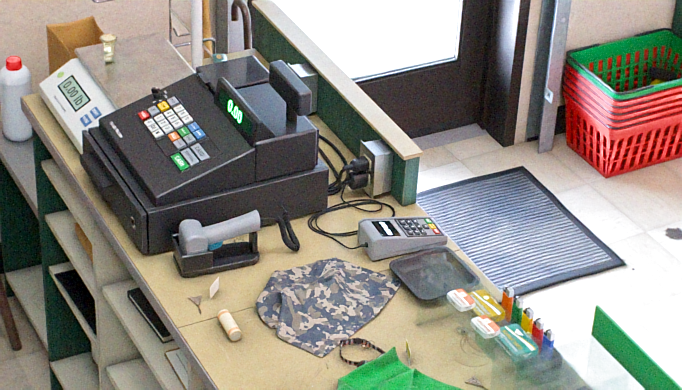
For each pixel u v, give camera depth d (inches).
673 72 220.90
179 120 140.68
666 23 223.93
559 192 213.08
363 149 143.81
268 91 142.87
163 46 156.62
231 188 137.18
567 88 216.24
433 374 125.70
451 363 126.87
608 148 212.88
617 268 199.95
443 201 209.75
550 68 213.37
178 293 132.53
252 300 132.22
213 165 135.56
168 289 132.90
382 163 143.09
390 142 142.69
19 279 187.05
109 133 141.65
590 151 221.32
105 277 150.69
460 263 136.08
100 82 150.64
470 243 202.46
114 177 138.13
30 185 169.53
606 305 193.78
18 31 178.19
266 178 138.34
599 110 210.97
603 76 219.89
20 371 179.31
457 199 210.27
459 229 204.81
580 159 219.85
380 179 143.96
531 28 212.86
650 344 188.14
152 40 157.49
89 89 151.39
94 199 142.91
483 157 219.17
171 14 177.74
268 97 142.03
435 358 127.28
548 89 214.28
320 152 150.42
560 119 223.79
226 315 128.79
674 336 189.55
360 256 137.80
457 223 205.87
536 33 213.72
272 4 162.70
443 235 138.88
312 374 125.06
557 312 192.25
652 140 215.59
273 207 139.83
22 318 186.84
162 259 136.20
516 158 219.33
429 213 207.40
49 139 150.71
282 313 129.17
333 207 143.56
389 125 144.98
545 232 205.13
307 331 129.00
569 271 198.62
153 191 134.56
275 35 160.64
